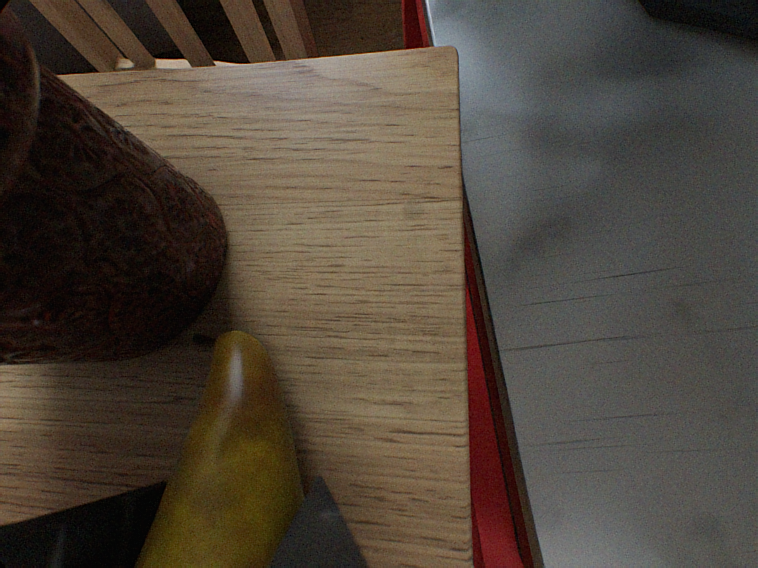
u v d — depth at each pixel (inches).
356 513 4.10
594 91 7.41
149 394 4.89
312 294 4.97
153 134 6.29
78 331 3.68
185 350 5.01
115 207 3.44
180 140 6.16
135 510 3.03
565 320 6.18
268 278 5.14
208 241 4.88
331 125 5.78
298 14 14.04
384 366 4.54
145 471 4.60
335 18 47.40
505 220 6.88
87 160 3.23
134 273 3.78
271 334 4.89
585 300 6.23
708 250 6.18
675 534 5.14
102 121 3.63
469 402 23.38
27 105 2.58
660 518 5.21
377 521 4.04
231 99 6.27
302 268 5.11
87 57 18.48
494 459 22.20
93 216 3.23
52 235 2.95
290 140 5.82
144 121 6.40
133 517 3.01
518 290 6.45
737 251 6.11
